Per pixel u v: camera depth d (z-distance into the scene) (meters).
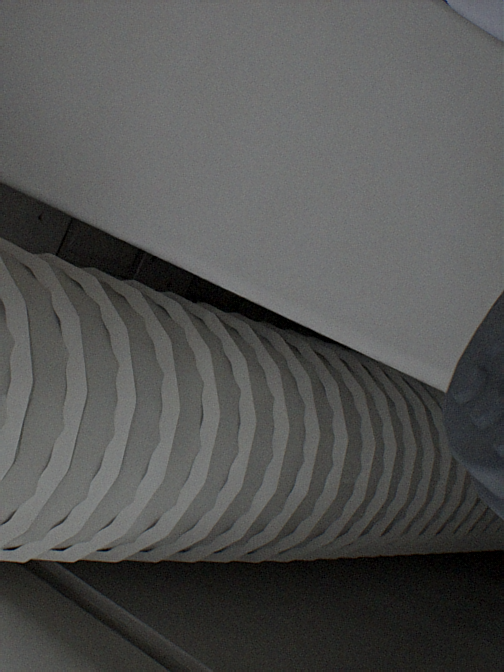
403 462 0.526
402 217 0.339
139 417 0.364
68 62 0.408
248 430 0.411
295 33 0.367
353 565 0.644
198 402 0.392
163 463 0.372
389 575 0.657
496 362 0.082
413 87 0.345
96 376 0.349
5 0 0.427
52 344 0.335
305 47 0.364
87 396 0.341
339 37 0.359
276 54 0.369
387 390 0.538
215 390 0.397
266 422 0.427
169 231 0.376
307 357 0.483
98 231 0.626
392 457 0.508
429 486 0.557
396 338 0.333
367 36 0.355
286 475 0.440
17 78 0.418
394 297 0.336
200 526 0.412
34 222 0.577
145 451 0.368
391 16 0.352
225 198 0.368
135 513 0.375
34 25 0.418
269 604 0.512
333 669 0.466
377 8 0.355
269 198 0.361
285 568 0.579
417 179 0.339
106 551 0.412
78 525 0.357
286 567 0.581
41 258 0.388
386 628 0.554
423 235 0.335
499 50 0.334
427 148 0.339
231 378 0.414
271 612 0.502
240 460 0.410
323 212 0.351
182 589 0.481
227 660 0.427
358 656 0.495
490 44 0.336
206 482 0.401
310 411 0.452
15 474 0.326
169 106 0.384
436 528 0.587
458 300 0.327
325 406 0.467
